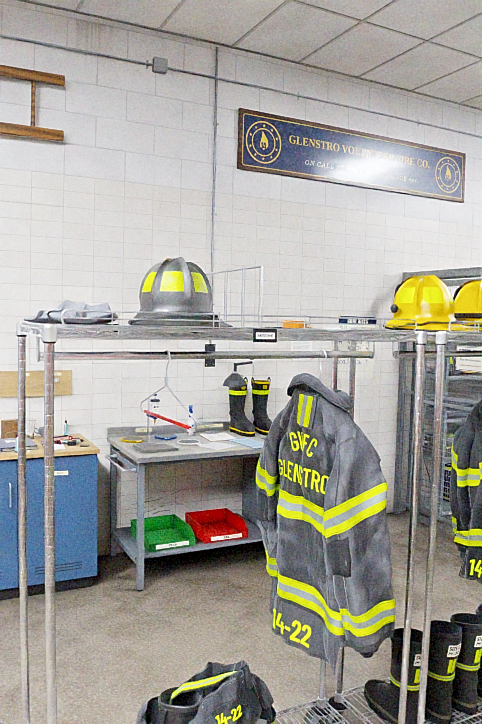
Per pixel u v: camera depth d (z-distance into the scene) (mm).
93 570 4090
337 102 5400
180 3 4213
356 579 1967
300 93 5228
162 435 4712
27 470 3860
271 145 5107
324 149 5340
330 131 5356
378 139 5592
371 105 5565
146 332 1991
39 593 3997
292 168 5210
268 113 5070
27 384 4365
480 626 2453
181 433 4887
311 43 4808
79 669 3147
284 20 4439
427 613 2170
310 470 2141
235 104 4966
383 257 5729
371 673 3179
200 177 4872
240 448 4371
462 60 5016
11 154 4235
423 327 2278
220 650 3382
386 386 5840
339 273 5519
